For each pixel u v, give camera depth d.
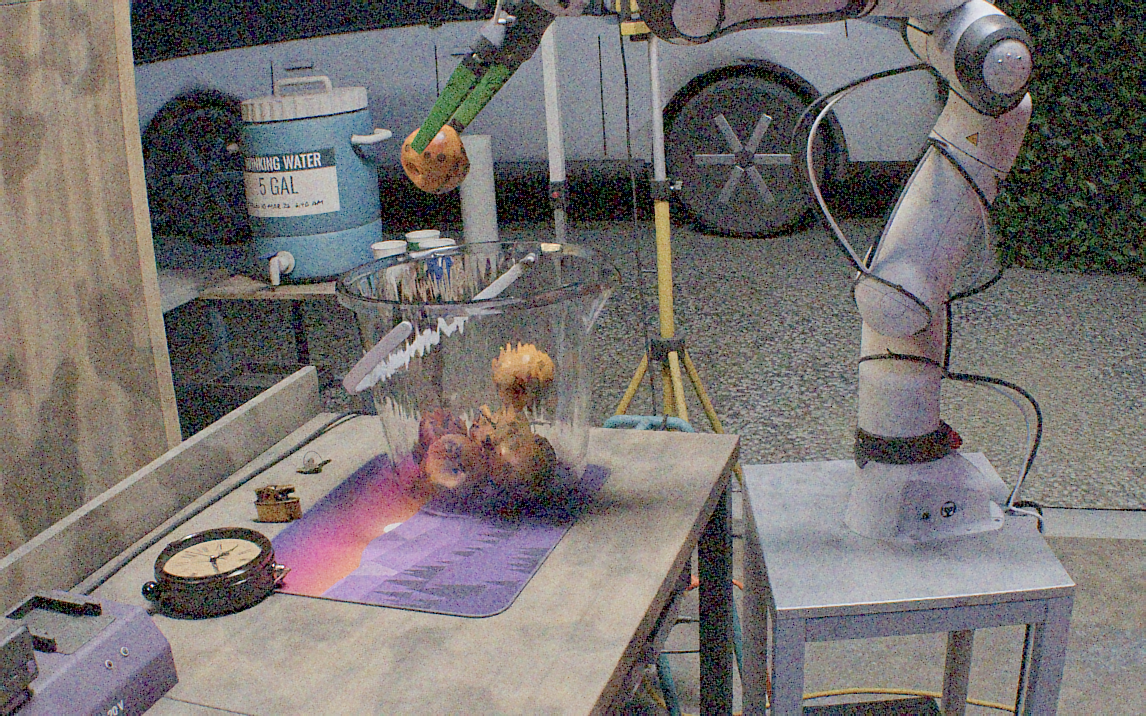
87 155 1.545
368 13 5.715
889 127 5.230
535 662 1.072
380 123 5.825
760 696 1.949
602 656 1.075
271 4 5.833
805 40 5.172
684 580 1.510
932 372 1.525
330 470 1.549
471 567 1.257
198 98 6.053
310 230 2.824
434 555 1.289
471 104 1.348
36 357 1.475
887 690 2.478
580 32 5.426
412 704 1.016
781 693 1.465
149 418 1.717
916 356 1.525
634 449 1.554
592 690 1.022
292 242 2.833
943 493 1.554
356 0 5.726
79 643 0.976
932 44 1.340
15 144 1.404
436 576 1.242
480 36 1.228
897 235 1.442
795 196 5.386
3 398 1.417
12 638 0.865
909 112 5.202
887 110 5.204
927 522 1.564
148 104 6.168
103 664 0.976
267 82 5.931
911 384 1.516
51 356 1.503
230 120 6.066
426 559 1.281
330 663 1.087
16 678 0.866
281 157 2.768
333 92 2.835
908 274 1.410
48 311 1.493
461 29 5.586
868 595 1.437
